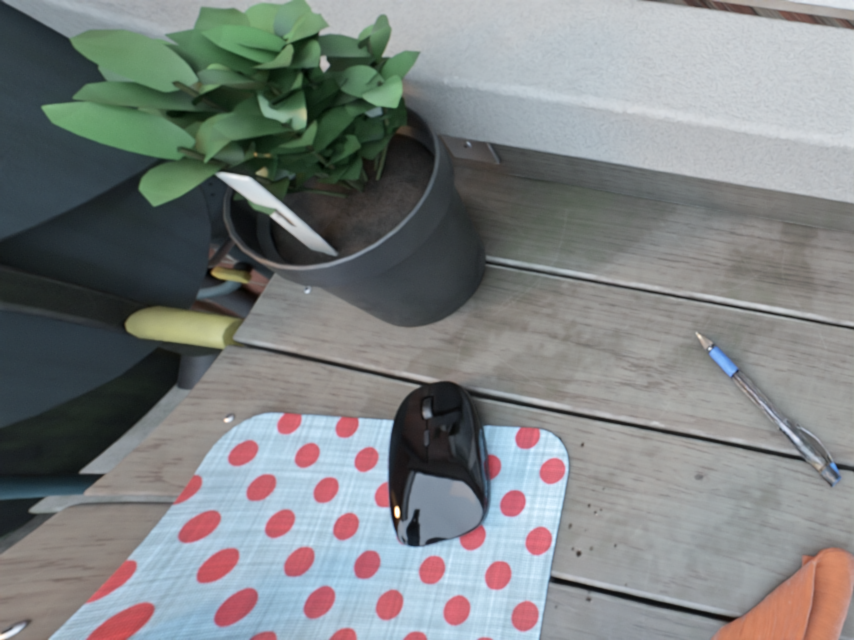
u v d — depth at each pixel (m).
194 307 1.237
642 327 0.466
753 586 0.387
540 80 0.405
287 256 0.383
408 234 0.370
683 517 0.405
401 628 0.372
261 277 0.996
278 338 0.460
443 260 0.420
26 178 0.455
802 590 0.361
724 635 0.361
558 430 0.431
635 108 0.397
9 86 0.449
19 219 0.456
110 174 0.480
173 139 0.310
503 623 0.374
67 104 0.301
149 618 0.380
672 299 0.477
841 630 0.376
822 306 0.475
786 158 0.407
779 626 0.358
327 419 0.430
